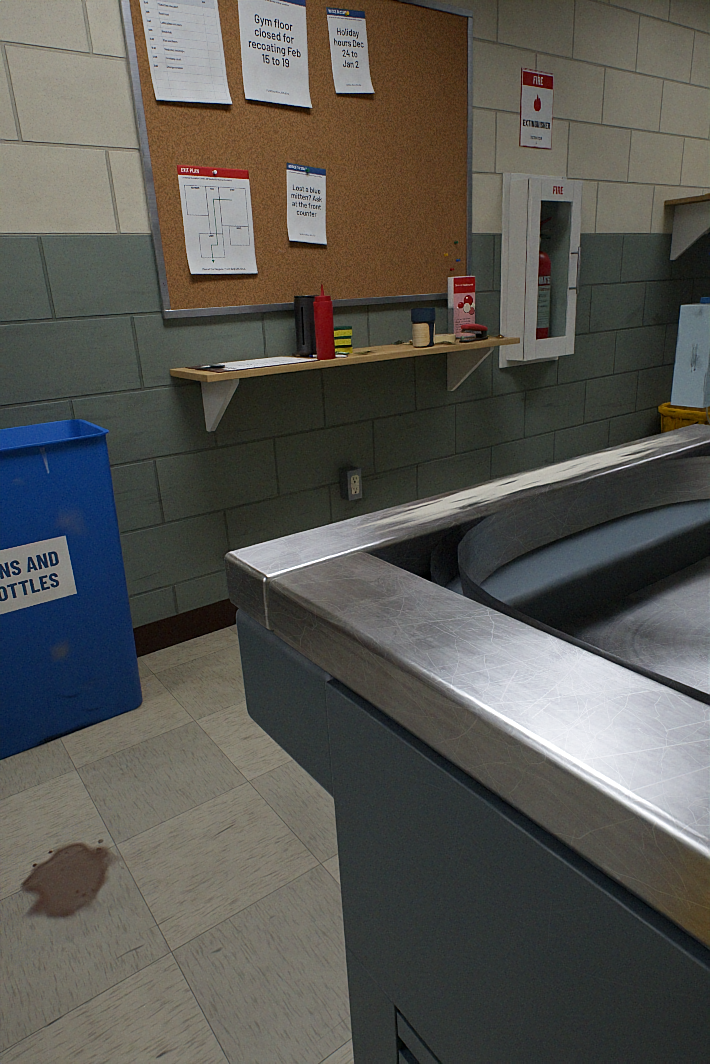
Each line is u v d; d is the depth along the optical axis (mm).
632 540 426
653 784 178
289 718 337
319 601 295
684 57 2957
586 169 2775
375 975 318
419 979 283
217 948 1167
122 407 1928
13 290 1702
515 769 206
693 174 3195
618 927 182
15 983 1125
